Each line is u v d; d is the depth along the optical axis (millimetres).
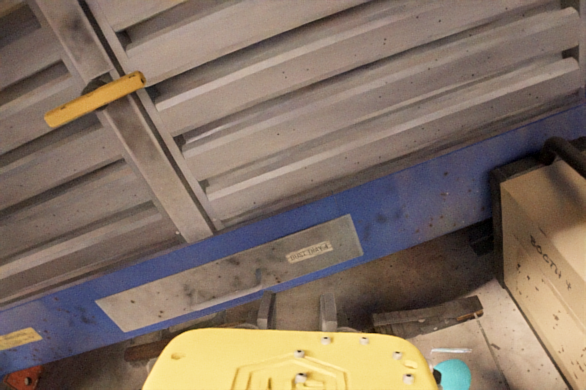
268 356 147
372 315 679
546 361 591
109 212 595
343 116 557
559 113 575
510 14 507
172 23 501
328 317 208
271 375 137
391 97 550
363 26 496
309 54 505
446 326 692
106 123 518
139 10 450
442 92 599
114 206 589
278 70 511
